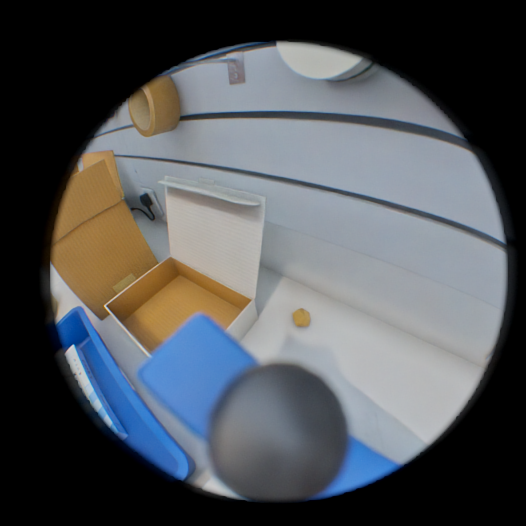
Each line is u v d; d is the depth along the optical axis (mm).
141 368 71
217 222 312
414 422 236
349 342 329
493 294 204
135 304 380
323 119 217
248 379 50
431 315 282
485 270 198
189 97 284
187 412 67
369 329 343
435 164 174
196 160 370
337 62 118
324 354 317
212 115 297
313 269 373
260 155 286
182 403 68
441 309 266
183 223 359
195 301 399
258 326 357
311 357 314
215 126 296
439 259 227
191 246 368
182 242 380
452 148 156
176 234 382
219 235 319
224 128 289
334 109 196
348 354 314
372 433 234
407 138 175
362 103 178
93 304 347
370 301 339
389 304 319
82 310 305
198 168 382
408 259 252
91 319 374
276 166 282
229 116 282
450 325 271
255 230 278
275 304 390
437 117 147
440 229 207
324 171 248
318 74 131
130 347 332
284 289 416
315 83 188
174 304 395
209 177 380
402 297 295
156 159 465
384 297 316
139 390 280
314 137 228
